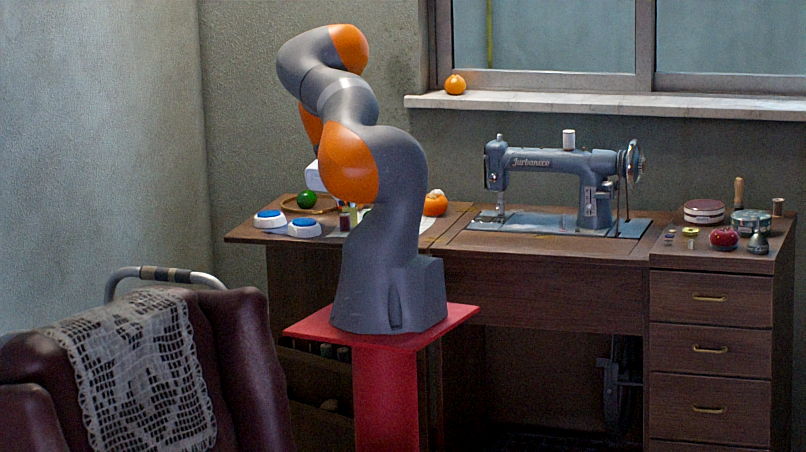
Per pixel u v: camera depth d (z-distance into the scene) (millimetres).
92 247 5034
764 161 5210
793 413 5374
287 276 5346
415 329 4389
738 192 5115
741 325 4842
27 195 4694
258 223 5234
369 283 4386
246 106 5618
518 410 5546
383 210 4405
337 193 4342
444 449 5181
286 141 5610
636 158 5045
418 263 4386
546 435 5398
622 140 5311
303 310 5335
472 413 5429
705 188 5278
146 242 5341
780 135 5179
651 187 5322
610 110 5268
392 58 5446
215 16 5572
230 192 5707
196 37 5587
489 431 5591
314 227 5146
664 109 5223
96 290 5069
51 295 4836
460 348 5278
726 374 4888
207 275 4537
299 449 5473
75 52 4889
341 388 5308
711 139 5237
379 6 5416
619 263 4870
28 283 4721
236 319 3800
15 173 4633
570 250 4948
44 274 4796
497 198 5464
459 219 5259
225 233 5747
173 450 3663
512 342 5496
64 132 4856
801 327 5302
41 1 4710
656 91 5379
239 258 5755
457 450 5303
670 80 5367
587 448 5305
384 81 5471
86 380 3506
